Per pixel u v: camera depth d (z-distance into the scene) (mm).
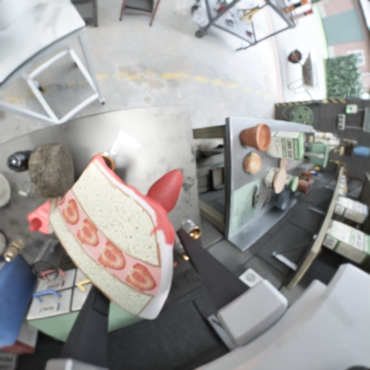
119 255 65
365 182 620
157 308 65
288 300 332
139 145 310
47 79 577
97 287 59
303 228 648
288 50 1792
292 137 455
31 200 211
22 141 173
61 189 179
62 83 651
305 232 614
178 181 96
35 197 216
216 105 1360
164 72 999
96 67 733
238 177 575
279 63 1724
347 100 883
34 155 143
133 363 213
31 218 175
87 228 68
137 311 59
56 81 621
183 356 240
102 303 58
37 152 147
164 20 791
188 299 434
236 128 489
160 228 70
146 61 894
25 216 207
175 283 489
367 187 541
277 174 613
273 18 1346
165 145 346
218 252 644
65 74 636
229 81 1343
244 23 866
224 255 619
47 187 159
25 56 133
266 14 1241
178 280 502
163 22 797
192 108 1241
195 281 489
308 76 1566
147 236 69
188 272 535
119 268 63
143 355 241
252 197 684
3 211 171
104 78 797
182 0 747
